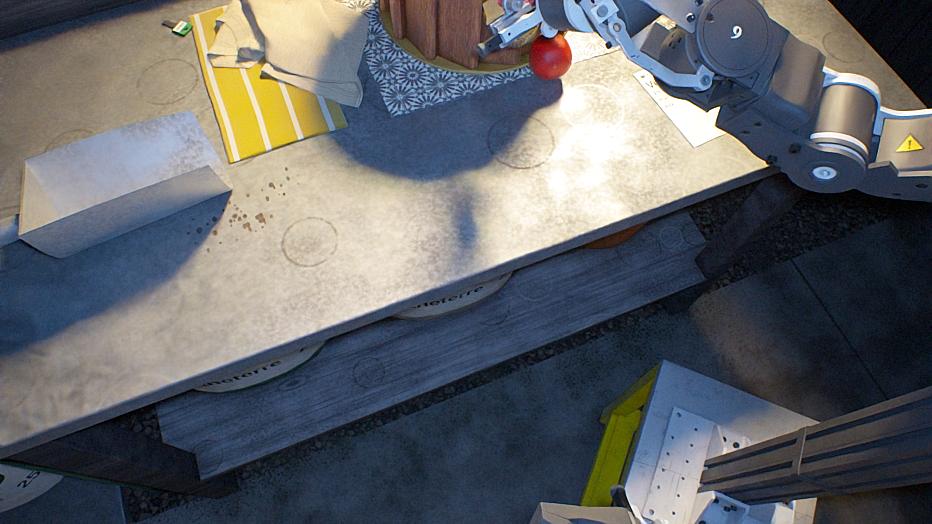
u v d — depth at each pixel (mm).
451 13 756
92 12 867
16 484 1150
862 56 876
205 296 682
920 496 1424
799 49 449
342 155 771
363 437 1456
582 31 494
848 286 1667
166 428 1208
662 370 1060
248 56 828
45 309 670
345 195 745
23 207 624
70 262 696
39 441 627
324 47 836
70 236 631
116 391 632
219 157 765
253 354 655
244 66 827
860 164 446
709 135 800
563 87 831
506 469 1432
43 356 646
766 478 749
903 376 1556
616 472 1292
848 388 1539
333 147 776
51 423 615
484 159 774
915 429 513
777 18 905
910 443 512
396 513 1383
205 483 1200
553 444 1460
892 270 1694
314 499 1391
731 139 800
